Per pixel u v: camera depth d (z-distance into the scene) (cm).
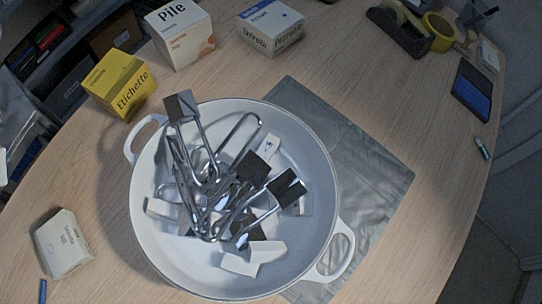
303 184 37.2
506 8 46.3
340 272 30.1
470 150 43.4
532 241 97.8
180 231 34.2
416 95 47.4
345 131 44.0
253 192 36.2
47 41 99.0
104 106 42.4
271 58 48.6
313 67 48.6
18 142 44.9
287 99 45.9
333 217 32.1
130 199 32.3
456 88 47.0
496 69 47.9
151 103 45.4
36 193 38.6
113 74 39.3
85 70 130.6
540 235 89.9
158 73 47.7
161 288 34.6
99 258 35.5
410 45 49.1
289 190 34.7
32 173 39.9
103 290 33.7
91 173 40.5
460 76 48.4
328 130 44.0
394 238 37.7
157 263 30.1
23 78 94.6
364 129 44.3
